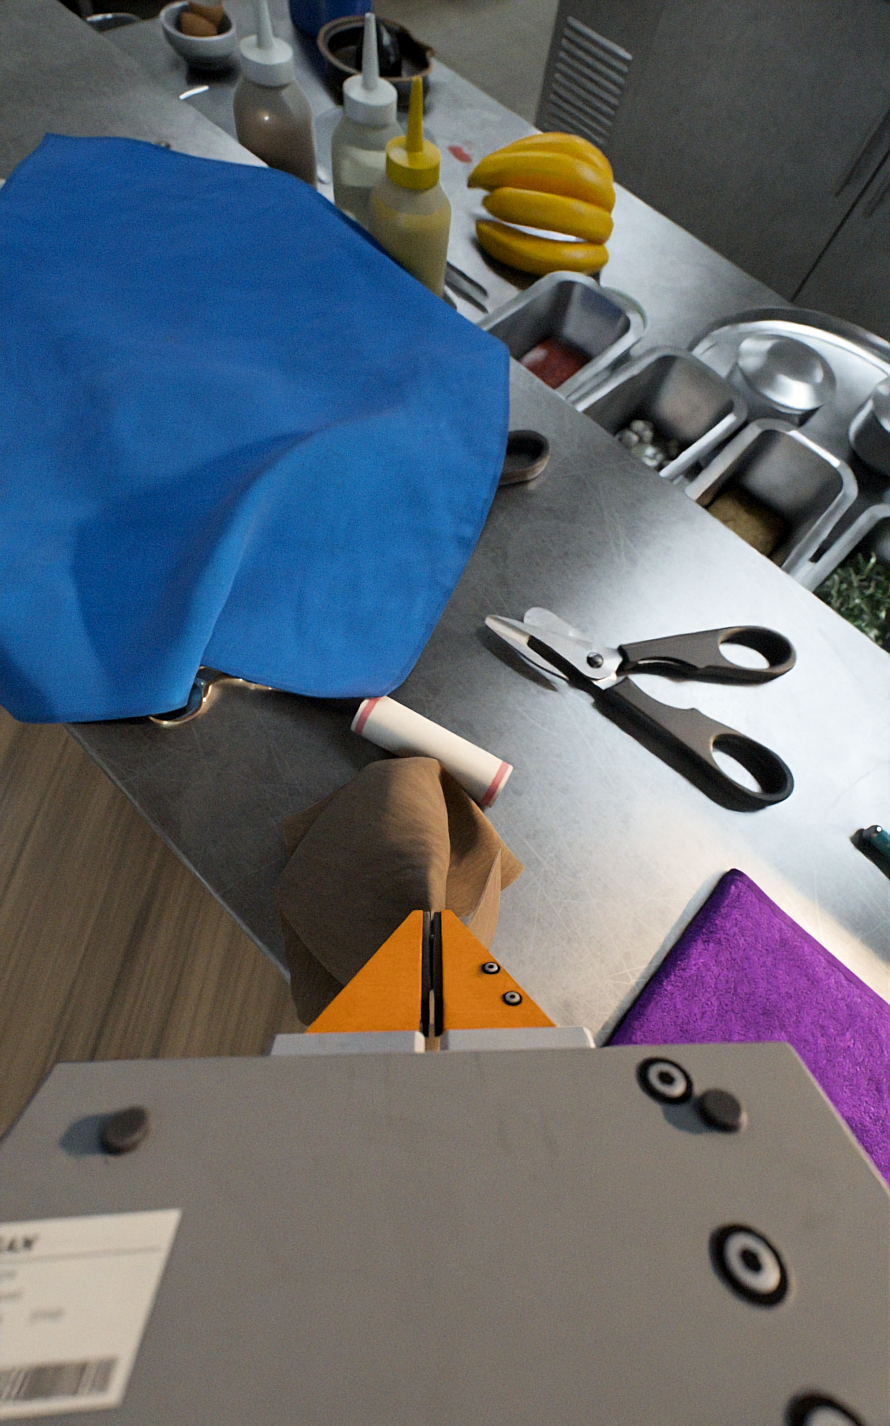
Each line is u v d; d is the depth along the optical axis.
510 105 2.453
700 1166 0.081
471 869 0.283
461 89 0.848
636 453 0.570
